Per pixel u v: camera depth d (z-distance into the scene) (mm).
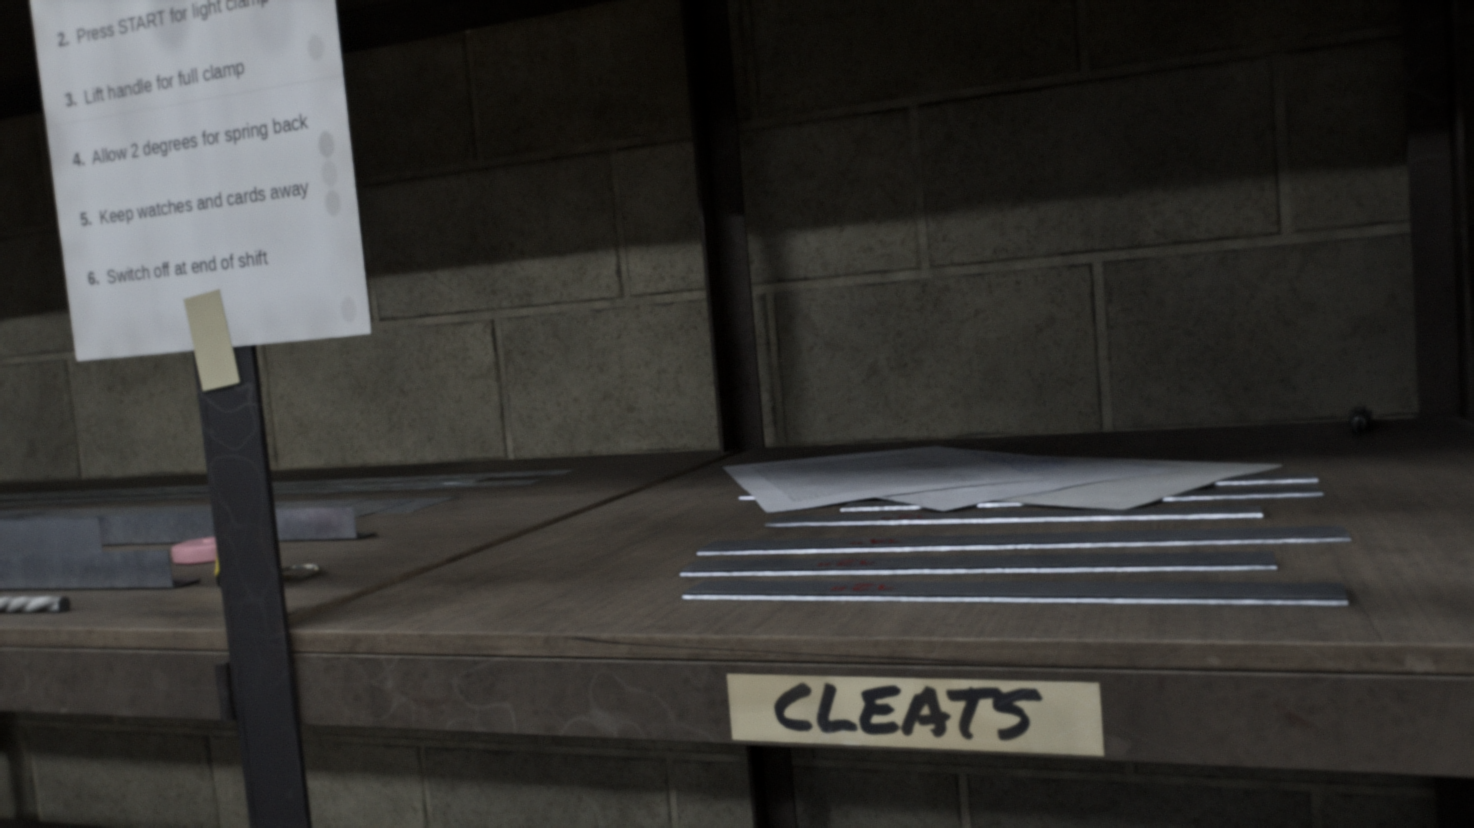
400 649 614
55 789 1836
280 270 608
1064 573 614
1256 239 1189
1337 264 1163
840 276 1335
